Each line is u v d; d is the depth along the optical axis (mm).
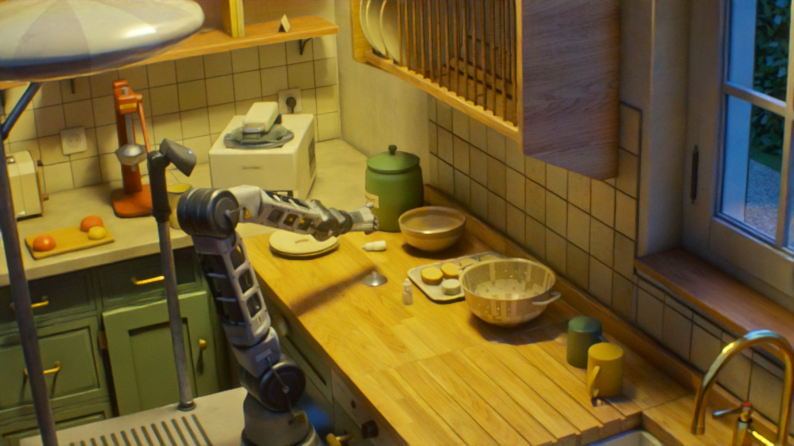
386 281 3131
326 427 3042
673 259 2635
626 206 2683
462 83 3277
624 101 2627
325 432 3060
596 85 2580
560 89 2543
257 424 2837
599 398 2556
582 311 2913
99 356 3568
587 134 2613
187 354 3680
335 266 3242
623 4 2552
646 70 2525
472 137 3334
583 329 2643
